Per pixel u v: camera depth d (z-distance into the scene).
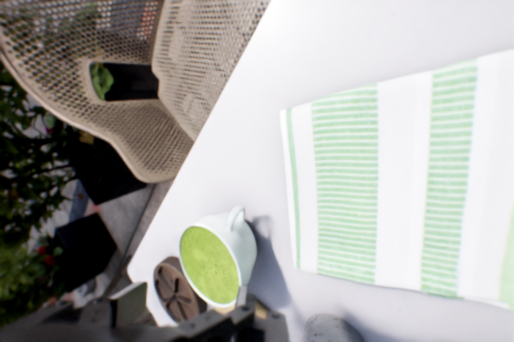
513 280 0.157
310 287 0.265
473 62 0.141
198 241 0.253
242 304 0.132
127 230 2.101
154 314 0.527
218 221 0.250
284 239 0.268
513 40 0.137
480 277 0.167
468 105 0.148
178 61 0.658
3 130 0.806
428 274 0.181
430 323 0.204
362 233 0.205
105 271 2.713
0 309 1.694
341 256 0.214
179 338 0.082
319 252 0.223
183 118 0.705
